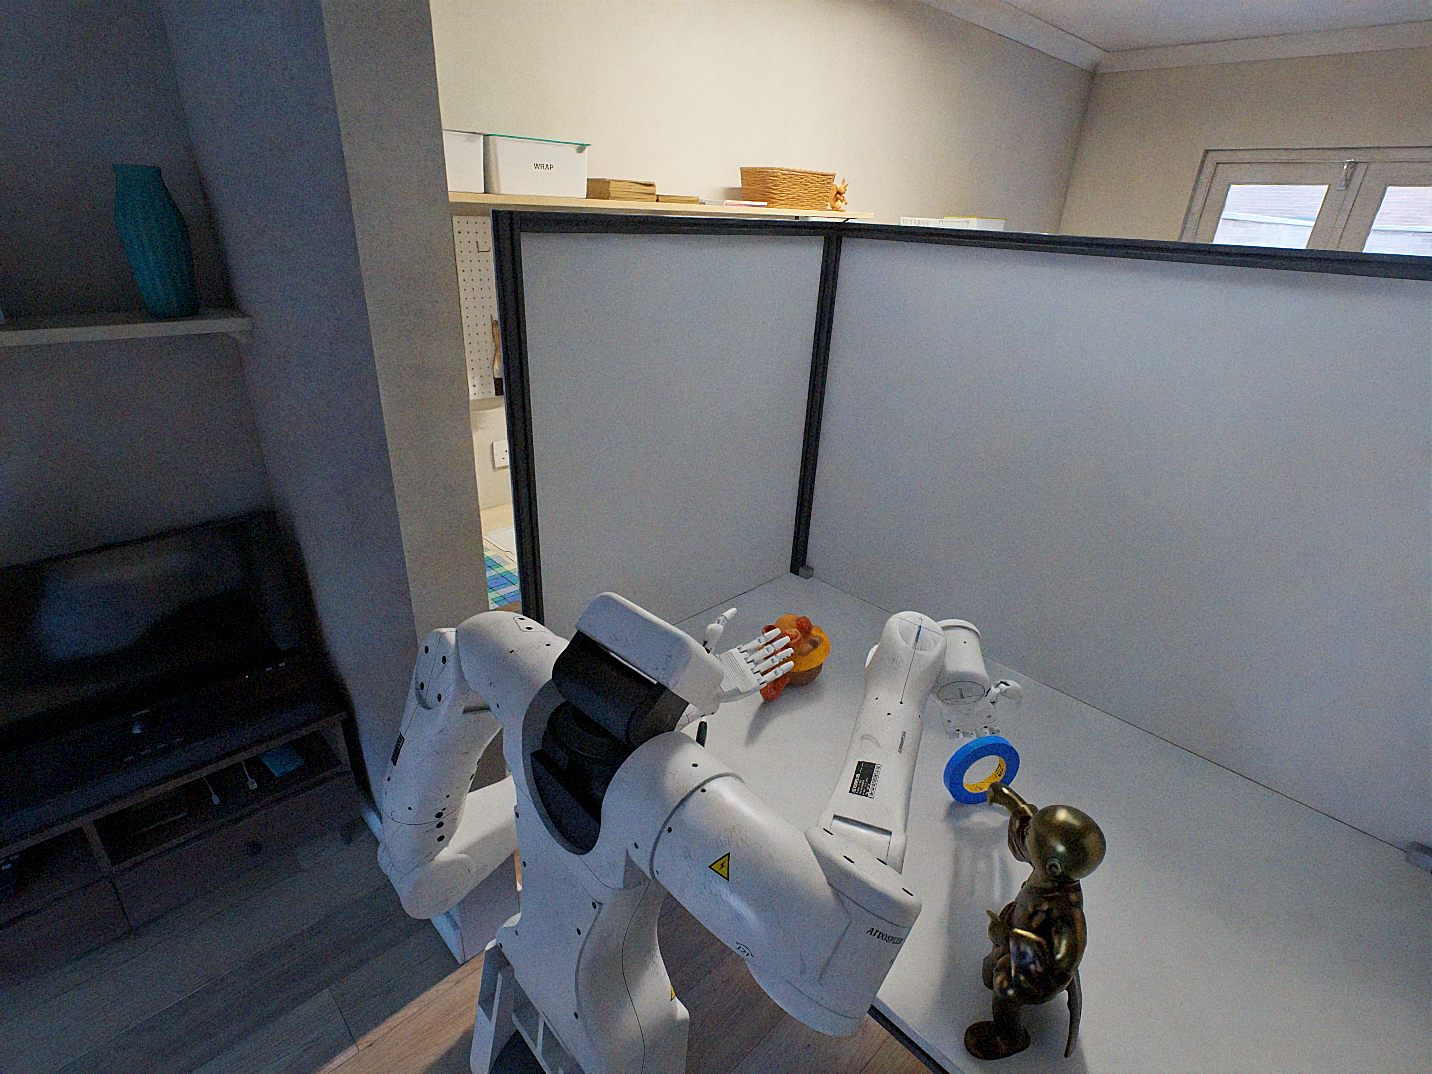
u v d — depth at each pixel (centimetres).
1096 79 430.6
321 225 114.2
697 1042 159.4
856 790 78.2
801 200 258.3
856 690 148.7
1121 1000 91.6
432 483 126.6
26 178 141.9
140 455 169.4
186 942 175.2
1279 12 326.3
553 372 123.4
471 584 139.2
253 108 122.7
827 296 163.6
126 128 149.4
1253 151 393.4
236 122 131.2
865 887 47.6
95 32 141.8
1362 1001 92.9
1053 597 147.1
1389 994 93.9
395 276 111.0
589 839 60.4
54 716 156.1
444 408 123.6
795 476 183.0
